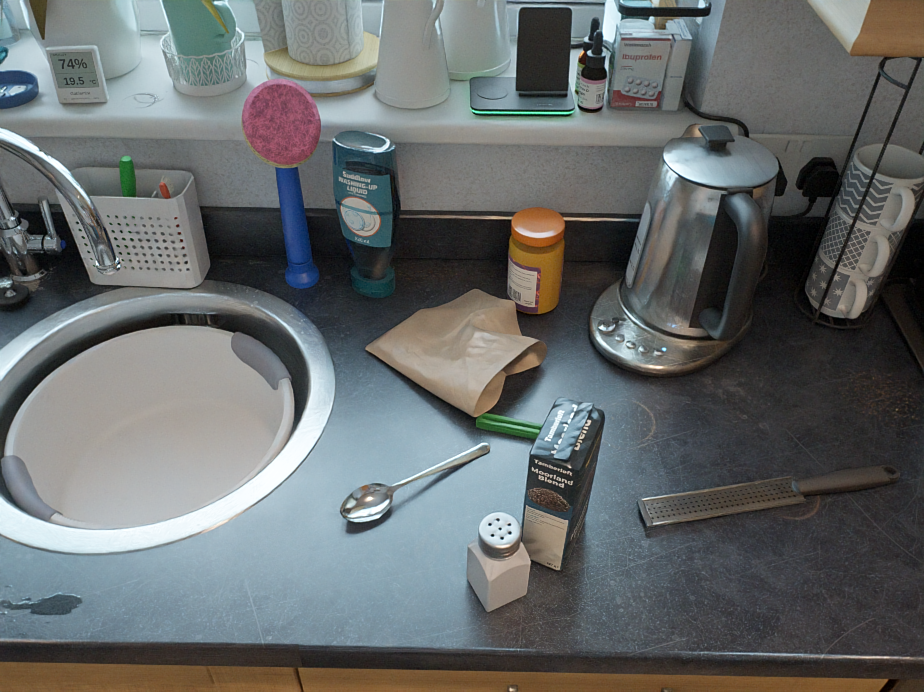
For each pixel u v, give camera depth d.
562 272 1.190
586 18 1.217
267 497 0.893
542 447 0.734
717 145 0.968
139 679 0.856
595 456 0.778
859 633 0.784
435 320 1.080
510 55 1.170
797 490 0.893
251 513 0.878
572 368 1.045
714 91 1.047
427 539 0.856
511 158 1.116
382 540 0.855
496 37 1.120
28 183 1.155
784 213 1.169
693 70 1.102
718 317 0.986
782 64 1.022
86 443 1.137
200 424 1.180
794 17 0.983
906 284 1.170
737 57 1.017
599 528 0.868
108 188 1.132
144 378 1.168
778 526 0.872
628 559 0.841
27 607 0.795
